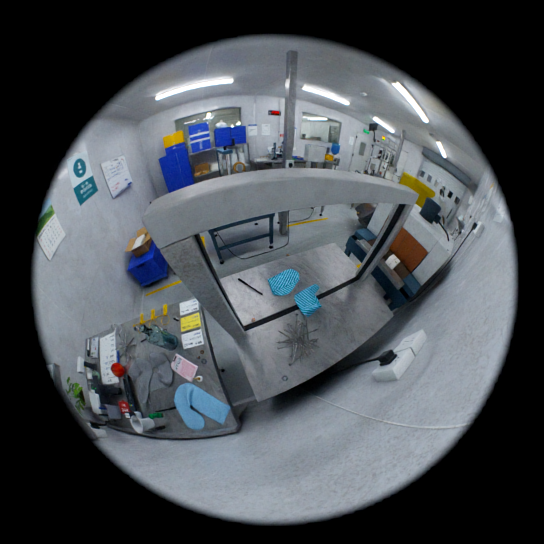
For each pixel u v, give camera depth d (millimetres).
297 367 474
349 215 2605
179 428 284
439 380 86
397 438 58
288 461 113
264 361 486
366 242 833
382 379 241
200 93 856
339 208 2757
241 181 143
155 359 427
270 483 61
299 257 792
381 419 119
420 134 916
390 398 157
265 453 156
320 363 480
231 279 697
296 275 714
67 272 280
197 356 478
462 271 274
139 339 477
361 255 873
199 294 247
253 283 686
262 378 449
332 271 740
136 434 175
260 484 60
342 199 213
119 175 892
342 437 131
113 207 915
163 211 118
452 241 504
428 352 182
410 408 92
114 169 736
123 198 1115
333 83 646
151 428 239
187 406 350
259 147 2659
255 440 228
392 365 227
